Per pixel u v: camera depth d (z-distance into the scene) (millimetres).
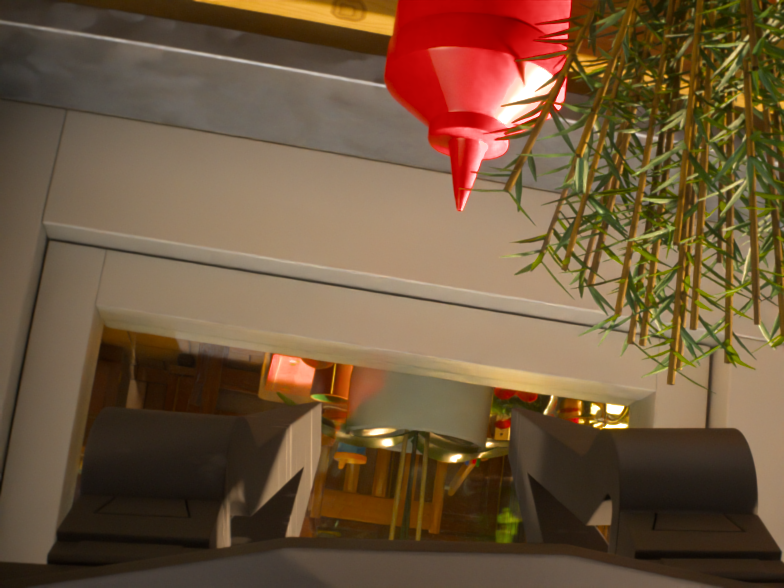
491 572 124
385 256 805
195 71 715
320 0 632
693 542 157
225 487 161
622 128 496
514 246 827
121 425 163
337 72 709
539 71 518
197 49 694
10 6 674
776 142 393
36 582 121
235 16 746
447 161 811
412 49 515
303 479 221
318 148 811
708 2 424
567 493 194
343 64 711
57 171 769
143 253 801
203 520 154
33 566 141
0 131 766
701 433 172
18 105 773
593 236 464
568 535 212
